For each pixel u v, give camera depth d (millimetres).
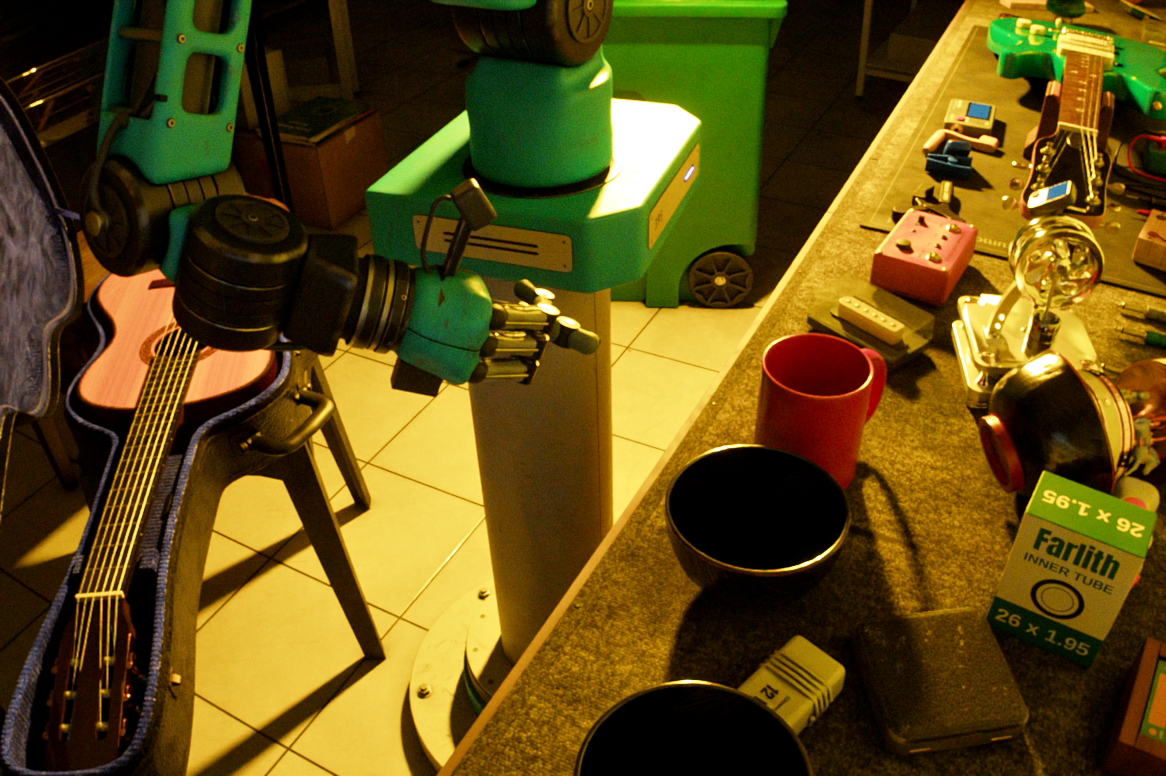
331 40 4488
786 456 655
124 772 791
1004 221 1053
